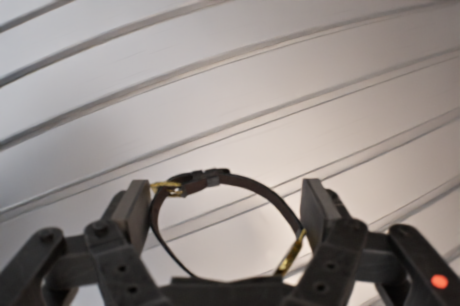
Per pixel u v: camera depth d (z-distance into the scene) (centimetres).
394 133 26.4
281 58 26.8
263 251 23.9
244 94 26.0
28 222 23.0
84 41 26.1
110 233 10.5
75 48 26.4
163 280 23.0
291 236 24.3
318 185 14.1
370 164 25.7
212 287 8.5
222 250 23.7
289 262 12.8
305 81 26.6
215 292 8.3
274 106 26.0
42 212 23.2
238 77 26.3
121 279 7.8
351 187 25.2
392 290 10.4
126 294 7.3
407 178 25.7
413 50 28.1
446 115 28.5
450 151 26.5
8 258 22.3
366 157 27.0
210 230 23.9
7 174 23.5
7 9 26.2
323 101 27.7
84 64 25.6
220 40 26.8
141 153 24.6
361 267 10.7
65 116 25.5
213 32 26.9
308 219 14.0
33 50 25.6
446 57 29.8
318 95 27.3
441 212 25.4
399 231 10.3
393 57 27.8
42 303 8.5
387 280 10.6
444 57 29.7
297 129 25.8
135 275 8.0
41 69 25.3
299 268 24.5
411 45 28.2
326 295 7.3
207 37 26.7
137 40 26.3
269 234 24.2
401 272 10.3
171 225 23.8
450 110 27.3
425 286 8.1
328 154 25.6
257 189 15.6
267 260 23.8
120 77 25.6
